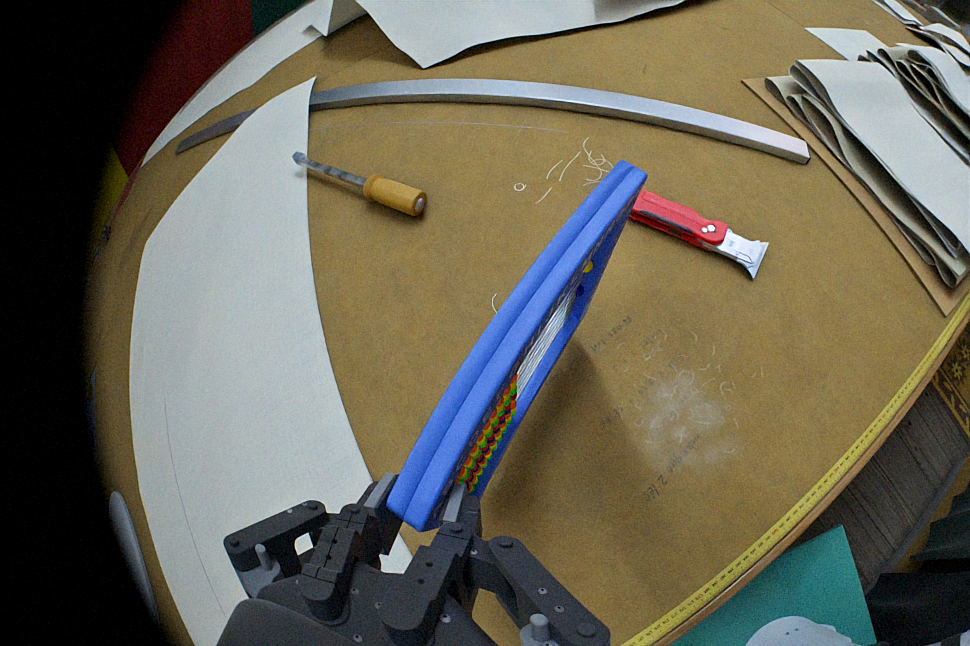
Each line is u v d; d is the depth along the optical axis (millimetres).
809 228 568
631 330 433
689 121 569
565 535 334
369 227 386
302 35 485
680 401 417
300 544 224
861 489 1324
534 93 516
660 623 320
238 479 206
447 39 514
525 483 343
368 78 476
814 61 643
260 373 270
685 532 365
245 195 319
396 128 451
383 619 54
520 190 464
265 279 307
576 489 355
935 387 1603
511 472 343
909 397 504
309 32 495
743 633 496
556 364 397
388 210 402
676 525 366
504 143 487
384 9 431
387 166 424
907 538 1277
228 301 269
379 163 422
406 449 318
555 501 345
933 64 801
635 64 632
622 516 356
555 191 477
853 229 598
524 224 447
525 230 445
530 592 94
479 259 415
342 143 414
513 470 345
